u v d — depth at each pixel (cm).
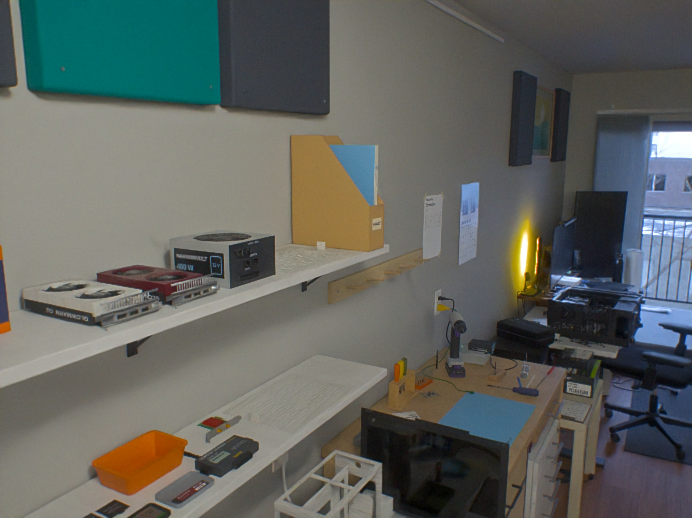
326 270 137.8
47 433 106.8
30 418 103.6
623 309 331.5
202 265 116.5
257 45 138.8
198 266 117.0
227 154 141.0
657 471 337.4
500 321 346.0
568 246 451.7
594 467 331.4
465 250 302.8
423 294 260.4
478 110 301.4
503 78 334.4
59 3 95.4
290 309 170.9
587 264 484.4
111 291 97.1
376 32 199.3
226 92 134.4
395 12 210.0
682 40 349.4
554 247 401.3
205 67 124.9
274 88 146.0
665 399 432.2
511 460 186.2
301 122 166.3
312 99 161.0
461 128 281.9
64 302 91.9
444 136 263.6
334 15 175.7
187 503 107.6
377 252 160.2
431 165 253.6
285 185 162.7
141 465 120.0
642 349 394.4
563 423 278.0
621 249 483.3
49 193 102.5
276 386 159.8
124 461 118.1
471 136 295.8
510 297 399.9
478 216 319.2
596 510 301.0
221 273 114.5
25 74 96.8
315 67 160.7
